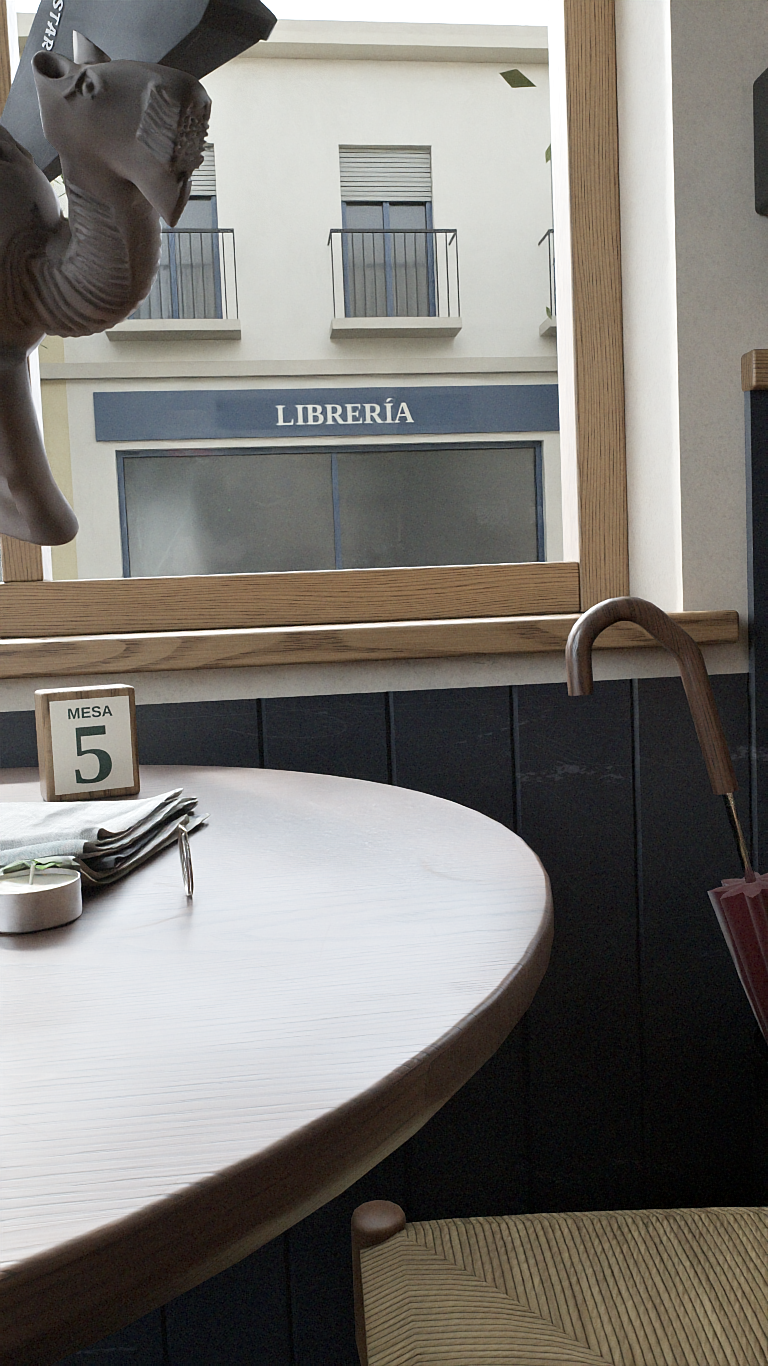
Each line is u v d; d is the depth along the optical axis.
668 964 0.981
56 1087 0.266
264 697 0.930
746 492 0.964
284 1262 0.953
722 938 0.986
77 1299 0.200
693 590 0.972
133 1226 0.207
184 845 0.426
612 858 0.967
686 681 0.849
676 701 0.965
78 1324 0.201
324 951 0.362
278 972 0.343
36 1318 0.195
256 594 1.056
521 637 0.919
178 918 0.408
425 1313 0.614
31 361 1.029
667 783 0.969
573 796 0.959
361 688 0.940
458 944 0.363
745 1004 0.993
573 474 1.102
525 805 0.953
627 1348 0.594
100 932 0.394
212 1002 0.319
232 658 0.889
